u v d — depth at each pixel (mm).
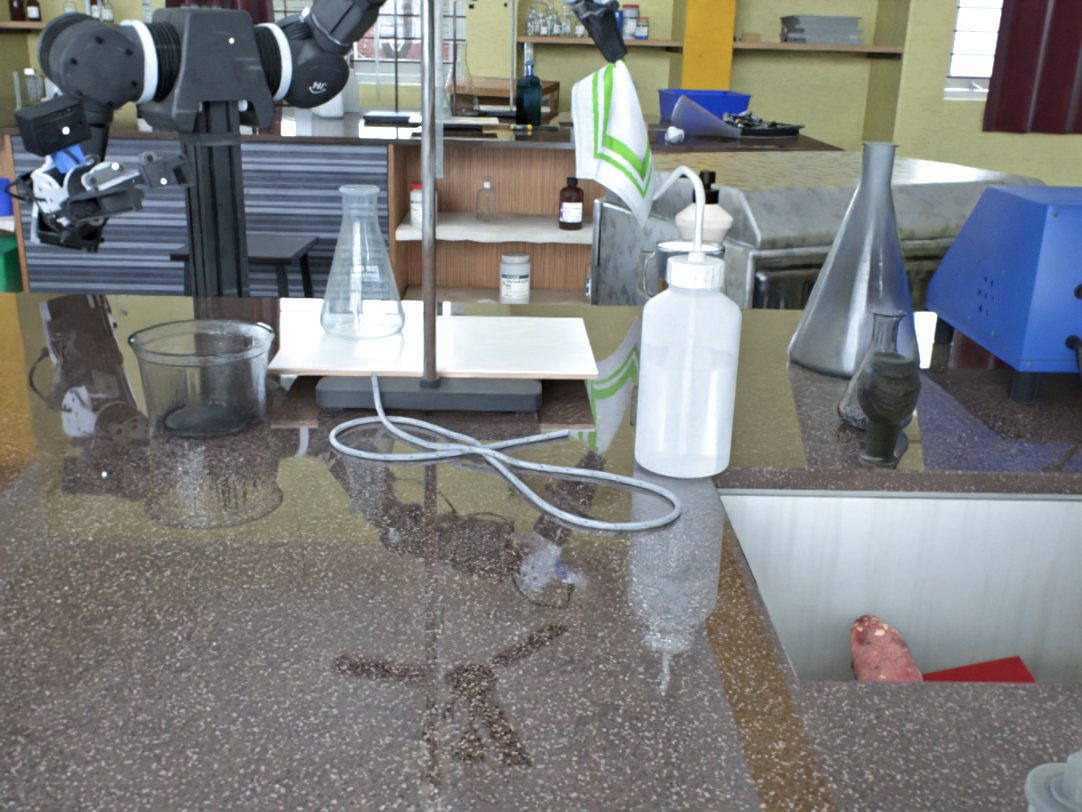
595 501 800
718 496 816
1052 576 911
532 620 636
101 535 726
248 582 670
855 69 6263
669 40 5680
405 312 1316
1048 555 905
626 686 574
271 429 924
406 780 498
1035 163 5912
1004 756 526
